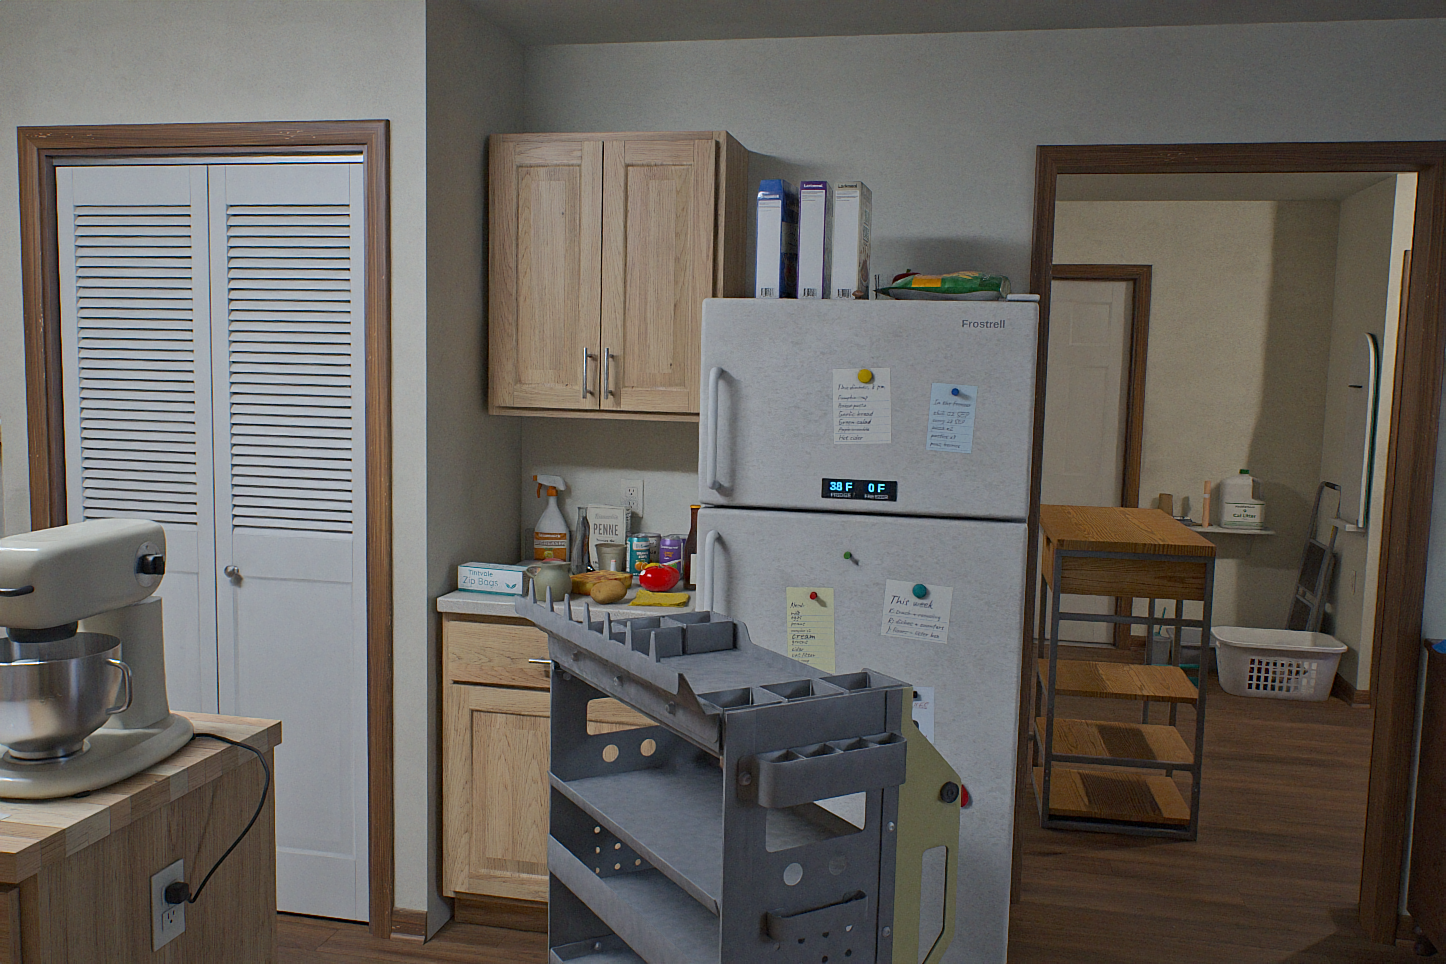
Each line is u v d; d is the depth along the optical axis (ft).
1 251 10.821
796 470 9.244
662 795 7.586
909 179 11.225
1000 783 9.156
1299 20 10.378
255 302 10.518
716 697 6.198
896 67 11.152
